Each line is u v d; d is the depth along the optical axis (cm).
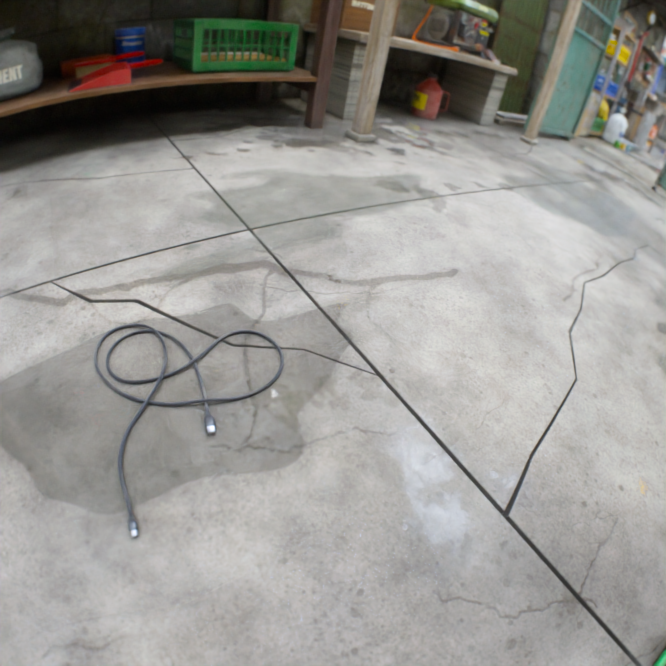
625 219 148.8
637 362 73.3
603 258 109.5
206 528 39.4
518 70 257.8
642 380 69.1
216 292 68.3
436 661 31.6
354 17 146.3
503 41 228.7
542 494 48.1
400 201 109.2
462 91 225.0
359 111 139.9
